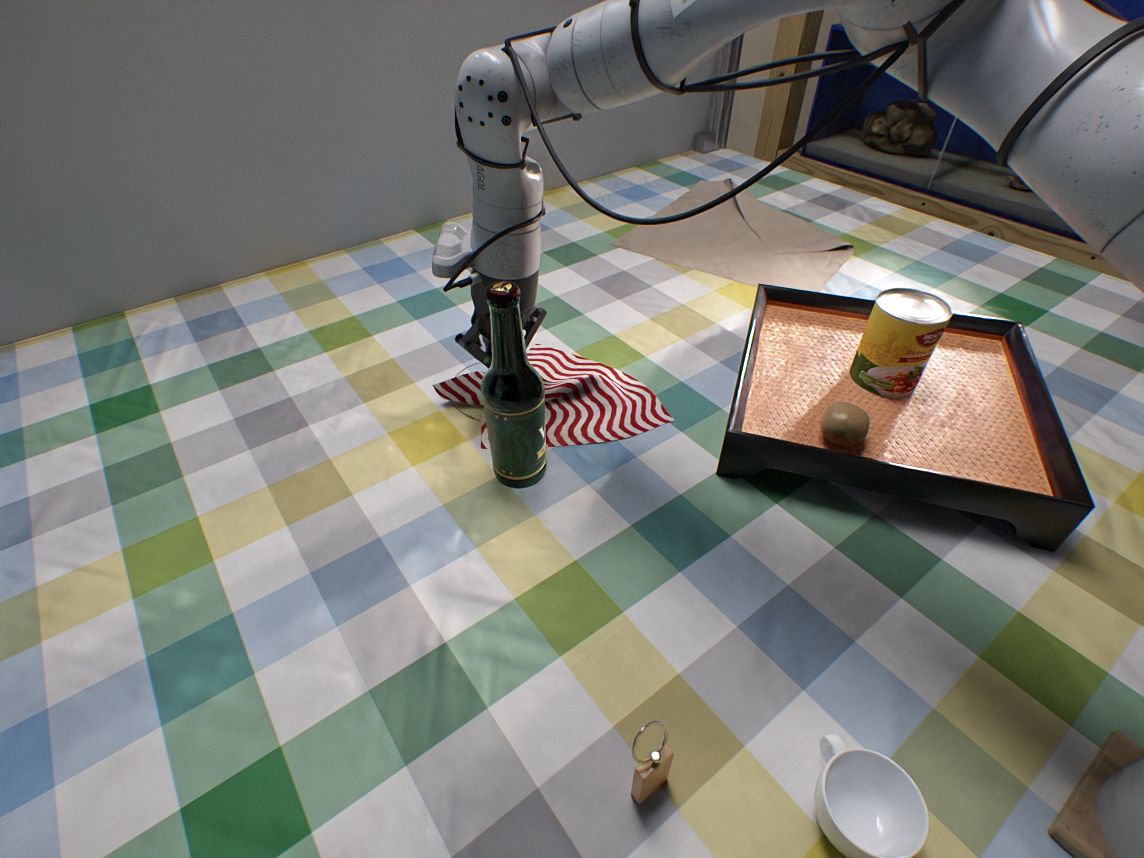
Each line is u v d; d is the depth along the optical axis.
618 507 0.626
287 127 0.931
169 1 0.774
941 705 0.472
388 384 0.787
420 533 0.604
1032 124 0.316
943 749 0.448
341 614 0.537
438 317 0.910
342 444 0.702
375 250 1.083
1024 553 0.578
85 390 0.784
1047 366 0.801
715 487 0.646
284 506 0.632
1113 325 0.874
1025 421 0.655
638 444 0.697
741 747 0.450
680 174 1.355
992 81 0.337
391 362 0.824
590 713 0.470
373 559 0.581
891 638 0.514
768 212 1.147
